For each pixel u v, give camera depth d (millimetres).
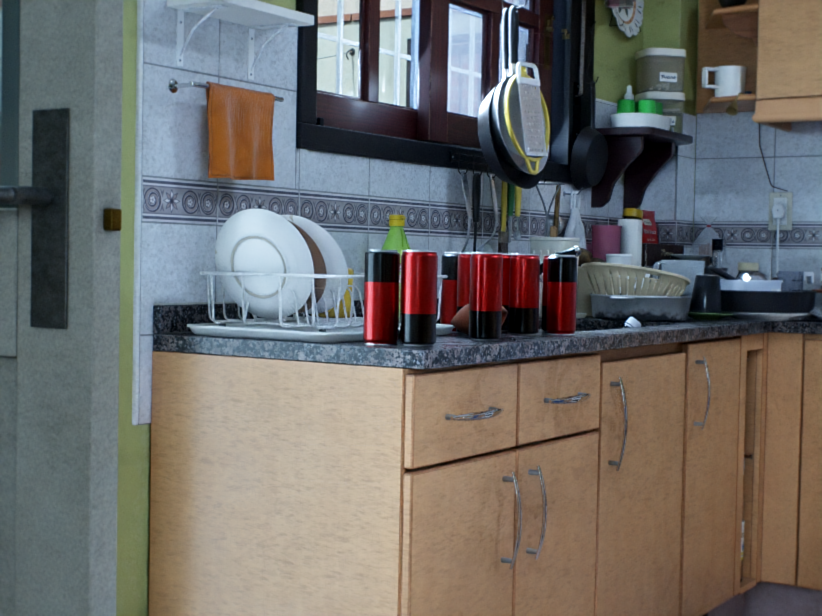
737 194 4208
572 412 2615
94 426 1236
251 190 2638
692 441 3159
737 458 3432
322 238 2383
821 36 3758
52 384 1259
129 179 2370
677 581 3111
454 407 2238
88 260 1231
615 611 2822
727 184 4224
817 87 3767
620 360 2800
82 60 1230
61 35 1243
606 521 2767
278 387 2270
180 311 2450
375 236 3004
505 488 2398
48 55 1253
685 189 4218
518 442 2433
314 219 2812
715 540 3314
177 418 2391
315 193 2812
